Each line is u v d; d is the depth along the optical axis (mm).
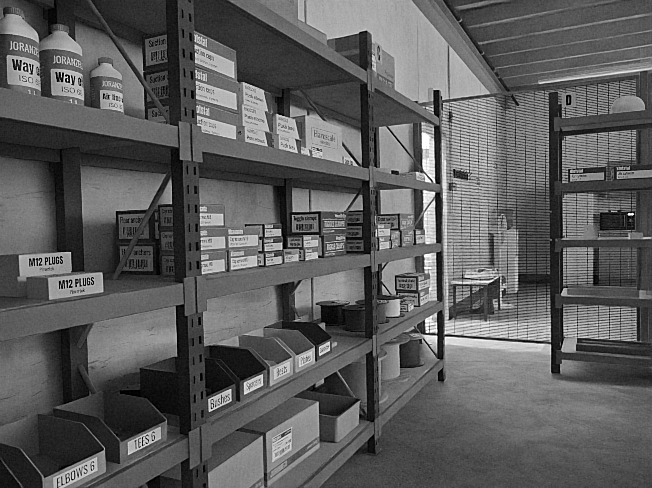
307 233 2281
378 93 2659
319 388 3058
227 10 1691
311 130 2237
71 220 1589
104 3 1618
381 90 2623
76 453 1221
